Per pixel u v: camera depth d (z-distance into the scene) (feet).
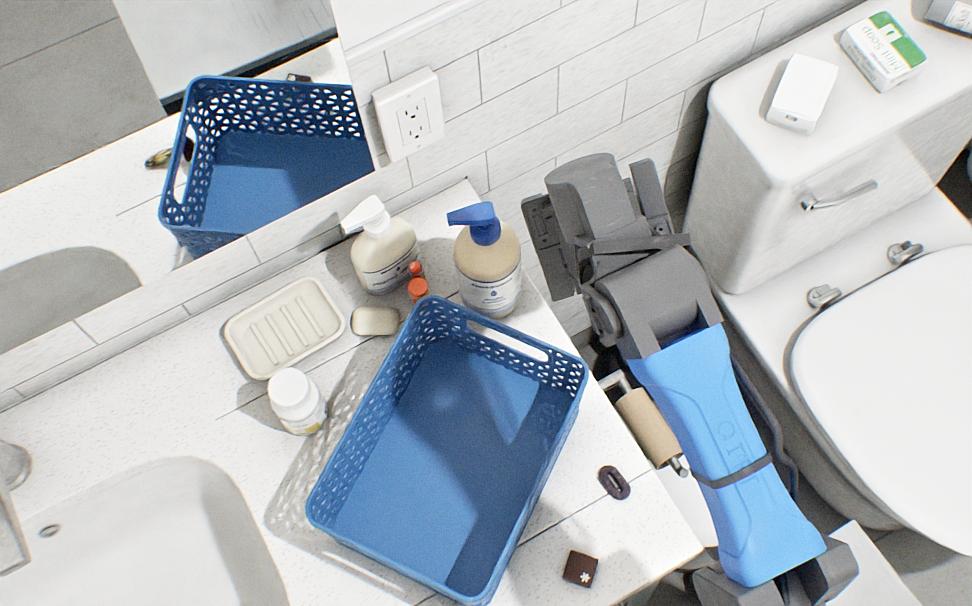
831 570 2.593
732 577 2.685
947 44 4.765
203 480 4.316
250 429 4.071
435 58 3.682
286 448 4.036
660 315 2.587
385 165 4.075
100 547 4.400
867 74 4.686
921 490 5.200
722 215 5.259
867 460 5.271
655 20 4.209
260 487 3.983
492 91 4.030
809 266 5.842
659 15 4.194
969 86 4.713
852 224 5.673
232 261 4.089
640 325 2.578
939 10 4.664
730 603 2.645
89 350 4.105
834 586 2.613
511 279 3.926
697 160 5.257
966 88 4.714
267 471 4.005
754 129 4.646
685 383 2.586
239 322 4.199
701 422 2.592
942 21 4.712
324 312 4.219
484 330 4.187
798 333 5.697
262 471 4.006
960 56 4.738
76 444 4.078
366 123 3.788
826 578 2.591
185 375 4.166
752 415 6.926
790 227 5.163
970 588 6.475
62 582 4.387
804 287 5.796
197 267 4.003
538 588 3.801
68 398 4.150
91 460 4.052
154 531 4.445
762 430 6.886
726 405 2.595
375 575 3.842
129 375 4.176
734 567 2.632
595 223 2.704
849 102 4.676
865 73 4.696
